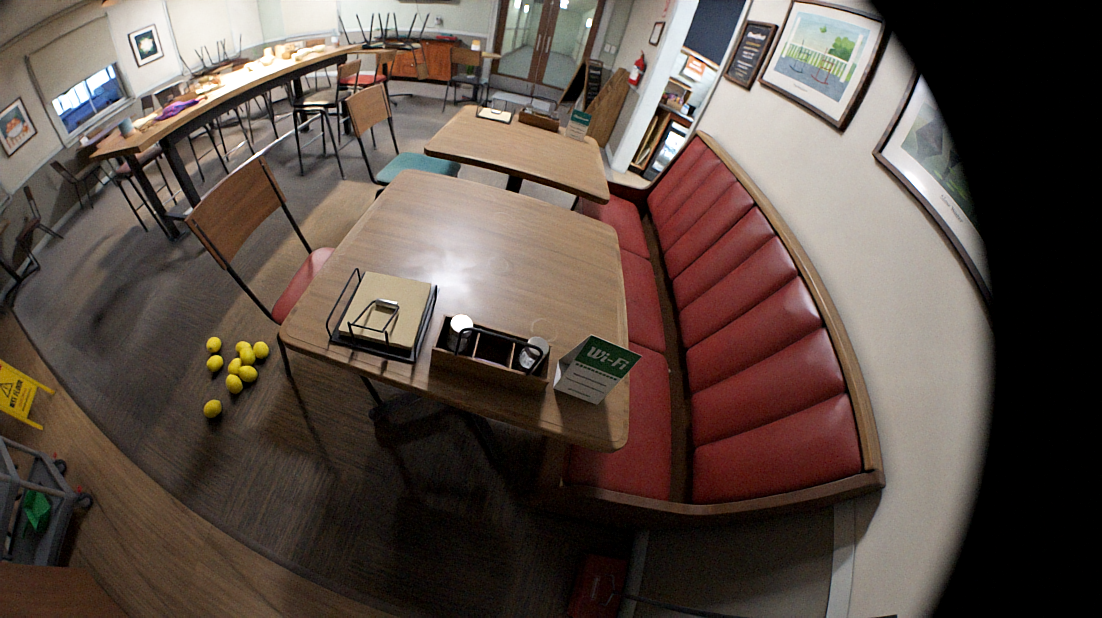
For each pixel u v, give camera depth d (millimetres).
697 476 672
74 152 1852
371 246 726
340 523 1060
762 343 577
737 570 498
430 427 1273
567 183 969
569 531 1074
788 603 282
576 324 642
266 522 1031
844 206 319
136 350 1357
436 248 733
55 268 1730
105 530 869
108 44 1338
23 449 685
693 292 934
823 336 380
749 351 620
